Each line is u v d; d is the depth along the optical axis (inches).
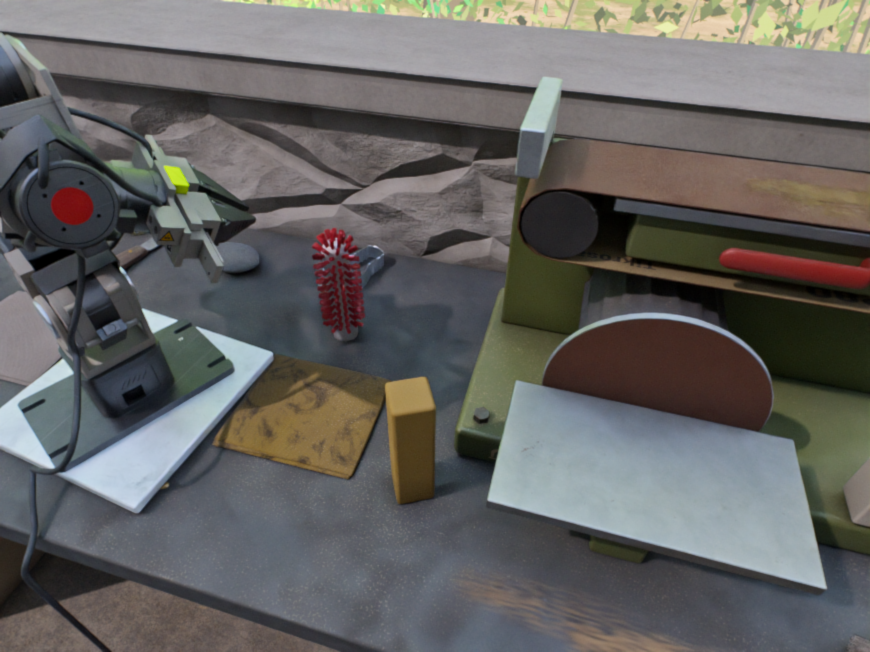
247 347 28.64
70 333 20.67
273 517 22.46
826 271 17.29
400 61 28.88
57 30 32.78
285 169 34.57
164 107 34.14
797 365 25.08
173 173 20.65
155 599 50.44
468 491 23.35
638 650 18.91
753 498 17.92
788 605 20.03
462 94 27.62
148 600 50.37
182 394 25.80
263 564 21.06
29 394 26.29
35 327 30.37
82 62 32.78
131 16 35.06
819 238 17.23
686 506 17.70
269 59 29.56
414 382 19.94
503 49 30.39
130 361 23.81
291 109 31.76
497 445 23.30
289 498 23.09
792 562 16.39
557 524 17.57
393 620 19.61
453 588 20.43
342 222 35.99
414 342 29.91
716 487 18.20
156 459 23.67
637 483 18.30
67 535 21.88
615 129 26.70
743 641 19.15
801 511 17.59
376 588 20.42
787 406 24.49
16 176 15.92
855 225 16.81
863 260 17.56
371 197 34.10
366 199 34.30
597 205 19.26
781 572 16.17
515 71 27.81
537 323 27.78
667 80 26.94
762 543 16.81
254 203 37.06
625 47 30.72
